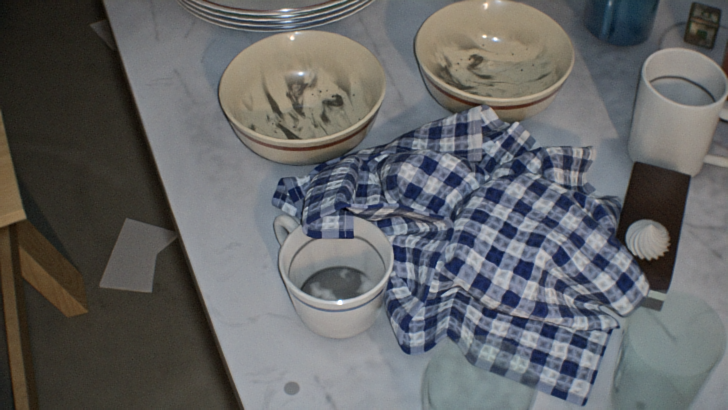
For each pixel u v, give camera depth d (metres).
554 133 0.913
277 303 0.791
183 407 1.566
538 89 0.929
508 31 0.958
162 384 1.595
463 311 0.766
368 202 0.836
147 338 1.655
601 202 0.800
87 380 1.598
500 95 0.937
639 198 0.803
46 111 2.033
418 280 0.758
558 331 0.760
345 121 0.909
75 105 2.042
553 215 0.762
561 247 0.734
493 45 0.964
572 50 0.893
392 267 0.778
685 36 0.995
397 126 0.921
